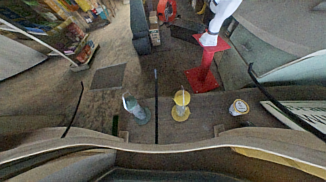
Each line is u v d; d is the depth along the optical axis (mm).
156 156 677
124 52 2295
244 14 883
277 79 794
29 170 533
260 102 691
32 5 1792
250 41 816
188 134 725
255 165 569
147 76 1822
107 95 1770
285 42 639
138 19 1664
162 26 2649
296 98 726
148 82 1756
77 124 1565
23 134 260
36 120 1448
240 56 921
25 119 1395
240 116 699
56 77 2383
